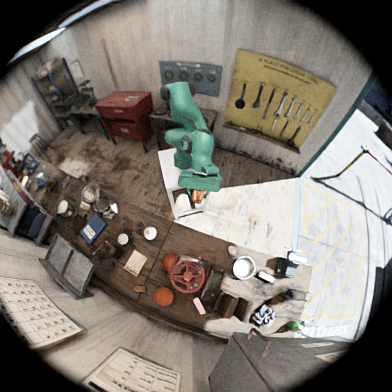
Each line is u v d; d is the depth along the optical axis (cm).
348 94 83.2
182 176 68.6
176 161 124.3
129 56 147.8
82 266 58.3
